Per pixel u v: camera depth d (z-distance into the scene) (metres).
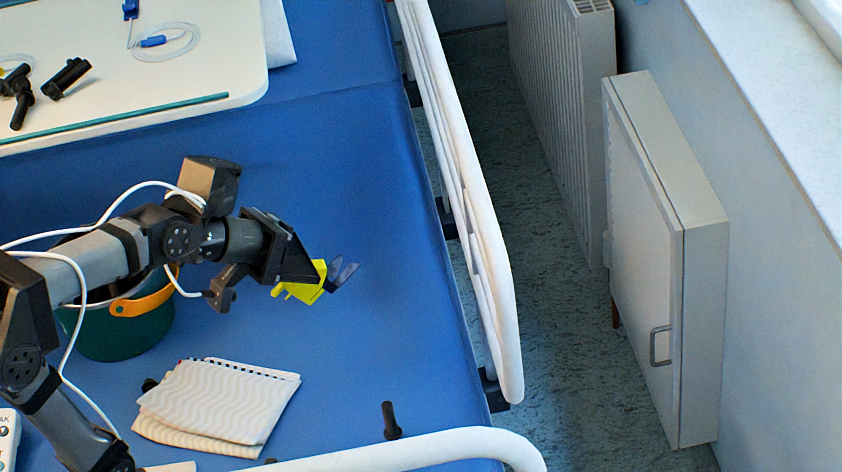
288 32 2.373
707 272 1.882
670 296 1.933
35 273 1.313
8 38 1.788
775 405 1.756
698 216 1.837
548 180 3.004
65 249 1.387
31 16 1.830
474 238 1.727
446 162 1.992
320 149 2.215
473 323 2.668
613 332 2.597
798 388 1.635
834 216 1.341
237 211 2.108
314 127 2.269
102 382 1.836
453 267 2.810
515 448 1.255
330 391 1.770
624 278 2.291
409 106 2.521
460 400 1.732
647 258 2.058
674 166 1.932
